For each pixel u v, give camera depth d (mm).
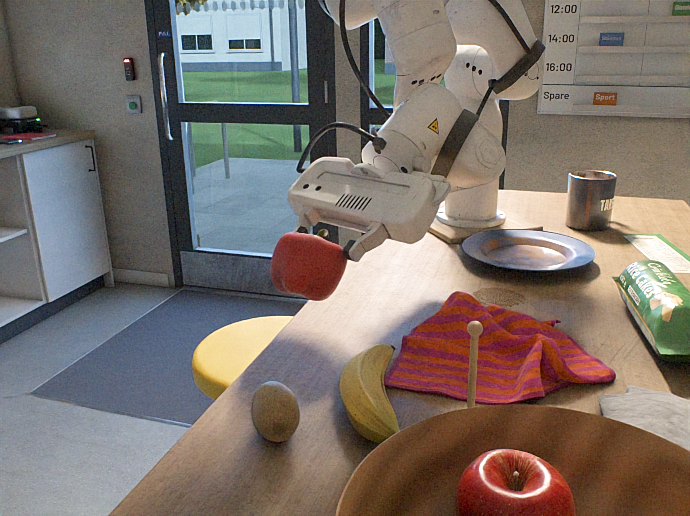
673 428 479
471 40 935
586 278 879
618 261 945
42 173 2977
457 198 1094
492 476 377
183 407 2365
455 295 736
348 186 736
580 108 2573
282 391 518
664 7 2389
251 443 527
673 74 2454
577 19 2496
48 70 3342
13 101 3422
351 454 511
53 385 2524
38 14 3250
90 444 2153
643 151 2588
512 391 591
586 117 2614
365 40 2789
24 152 2834
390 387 609
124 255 3586
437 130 759
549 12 2518
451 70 1040
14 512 1833
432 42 762
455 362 648
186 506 455
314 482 479
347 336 717
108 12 3124
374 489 392
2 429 2238
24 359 2745
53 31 3255
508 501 355
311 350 685
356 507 369
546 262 930
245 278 3389
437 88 774
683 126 2512
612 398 556
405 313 775
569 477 437
